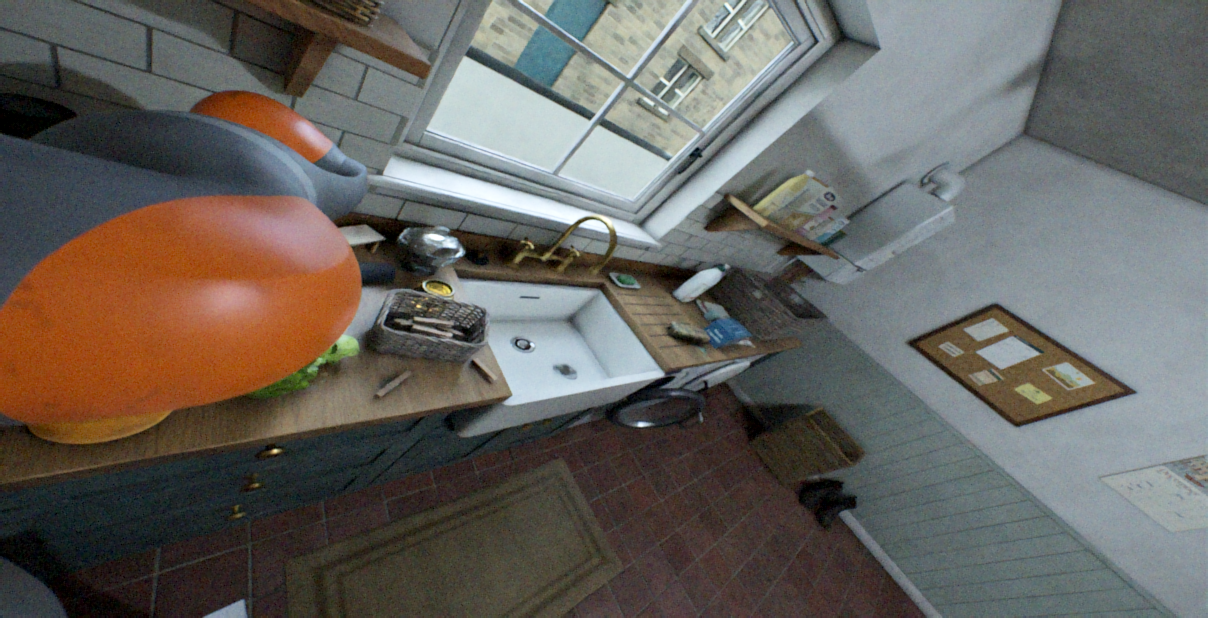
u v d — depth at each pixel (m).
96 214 0.121
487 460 1.512
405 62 0.476
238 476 0.656
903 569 2.255
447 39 0.761
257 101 0.386
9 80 0.497
